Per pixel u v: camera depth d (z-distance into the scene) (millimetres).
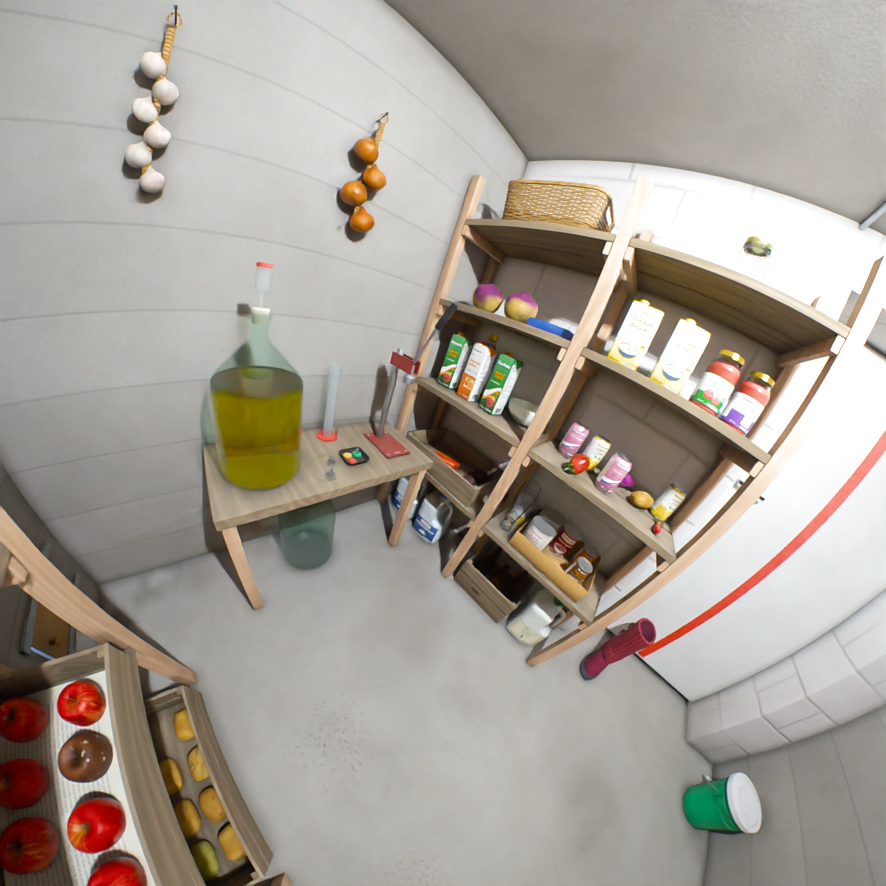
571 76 269
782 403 375
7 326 167
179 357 487
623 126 349
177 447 597
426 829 351
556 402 677
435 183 606
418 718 632
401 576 1104
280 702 558
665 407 646
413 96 378
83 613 199
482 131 537
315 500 659
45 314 220
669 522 643
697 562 734
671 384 480
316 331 710
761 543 539
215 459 620
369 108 362
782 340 304
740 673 538
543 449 789
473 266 926
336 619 853
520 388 1032
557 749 578
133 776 119
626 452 768
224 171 311
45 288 199
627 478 705
